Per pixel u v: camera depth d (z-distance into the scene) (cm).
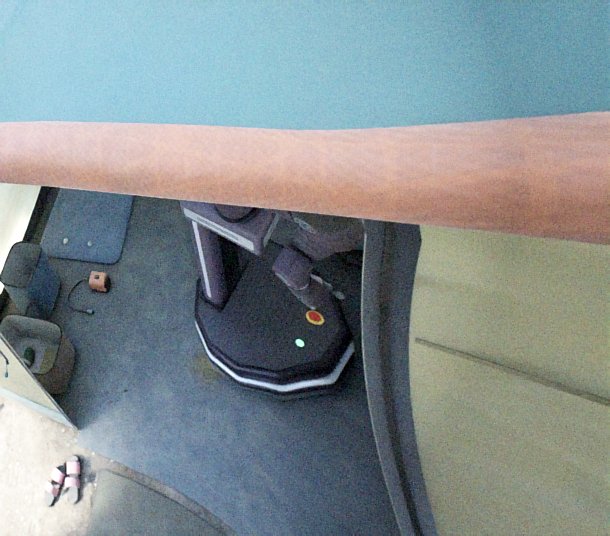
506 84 7.5
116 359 212.9
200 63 9.6
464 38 8.3
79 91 10.1
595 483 59.0
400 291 49.9
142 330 214.9
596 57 7.5
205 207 122.4
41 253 247.3
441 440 65.9
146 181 7.8
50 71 11.0
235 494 151.7
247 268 176.4
